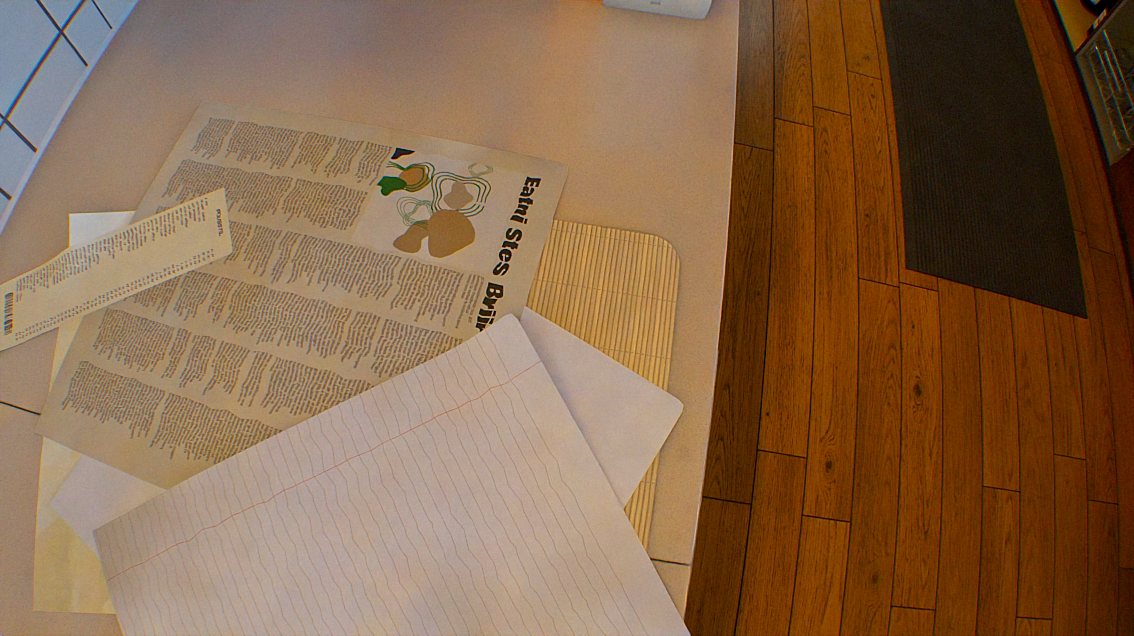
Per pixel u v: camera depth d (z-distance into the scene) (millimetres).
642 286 459
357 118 511
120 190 488
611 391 432
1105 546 1228
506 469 412
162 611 374
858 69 1673
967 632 1174
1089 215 1540
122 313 448
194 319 446
